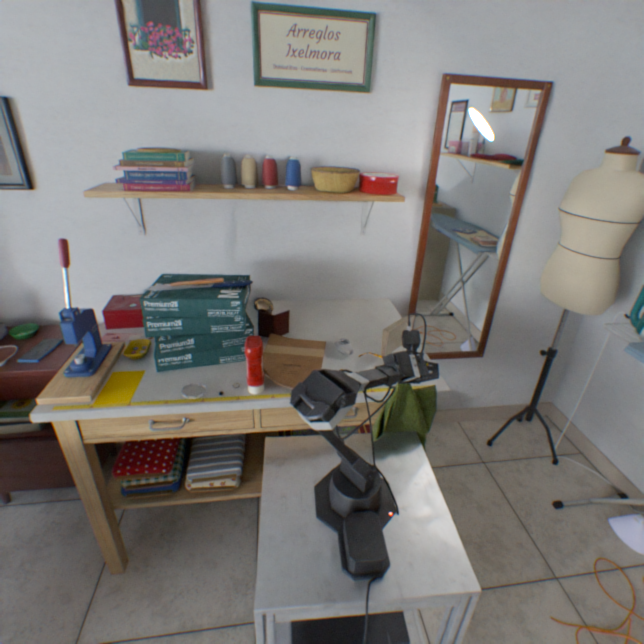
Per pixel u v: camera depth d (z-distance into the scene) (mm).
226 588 1399
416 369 921
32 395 1391
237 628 1291
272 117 1418
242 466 1421
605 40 1465
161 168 1272
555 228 1794
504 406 2256
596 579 1483
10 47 1218
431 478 1081
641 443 1748
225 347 1259
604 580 1481
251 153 1463
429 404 1204
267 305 1572
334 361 1324
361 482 928
